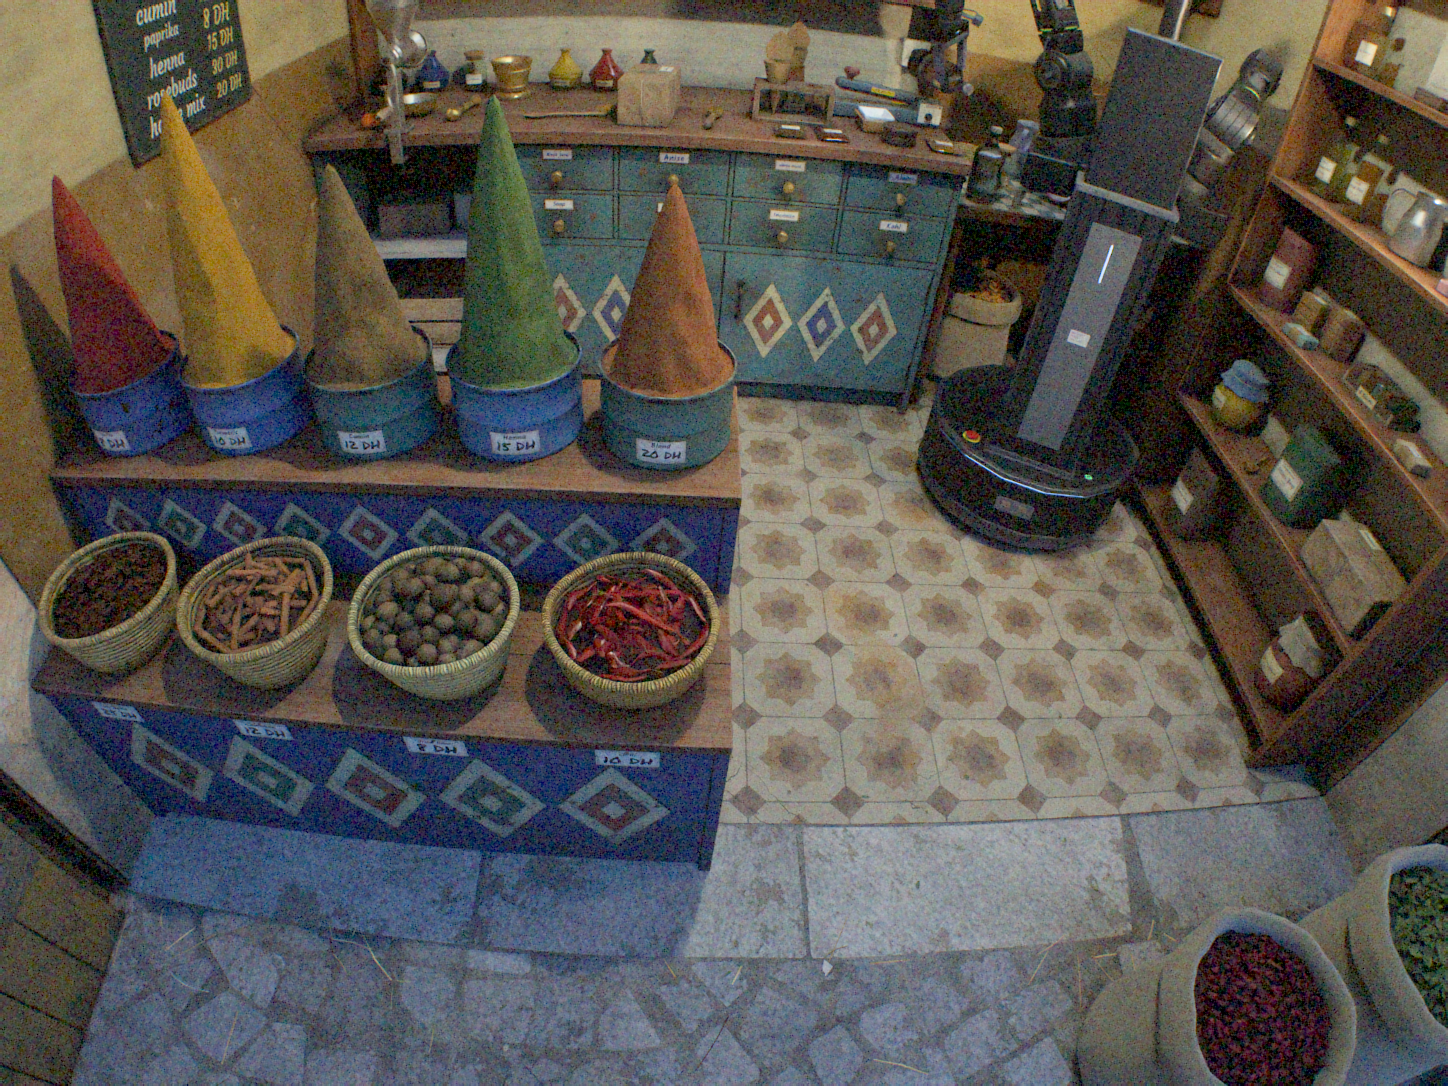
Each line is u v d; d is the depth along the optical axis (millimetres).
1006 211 1991
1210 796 1523
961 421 2010
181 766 1164
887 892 1369
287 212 1748
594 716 1062
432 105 1861
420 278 2519
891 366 2326
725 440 1148
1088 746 1612
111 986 1087
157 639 1041
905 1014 1207
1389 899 923
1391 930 878
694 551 1173
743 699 1660
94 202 1050
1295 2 1471
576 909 1314
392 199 2198
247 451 1082
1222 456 1736
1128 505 2221
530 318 1000
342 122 1863
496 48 2099
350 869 1320
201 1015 1086
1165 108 1252
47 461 1026
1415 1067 813
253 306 994
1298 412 1658
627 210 1975
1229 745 1620
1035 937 1307
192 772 1177
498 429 1062
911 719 1646
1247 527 1864
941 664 1756
